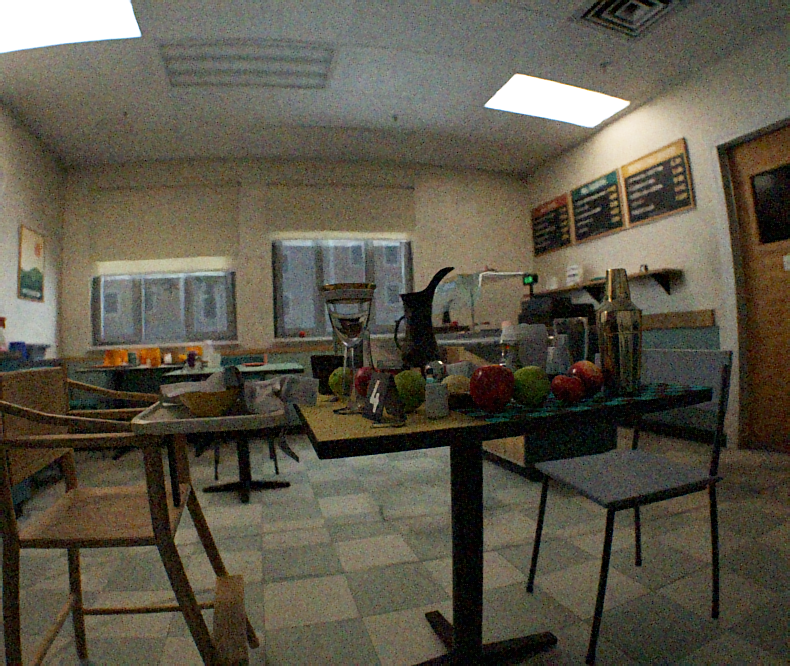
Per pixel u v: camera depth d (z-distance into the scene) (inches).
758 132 90.95
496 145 167.02
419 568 63.47
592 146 154.49
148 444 26.51
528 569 60.11
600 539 66.57
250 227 167.84
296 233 171.75
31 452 27.93
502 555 65.50
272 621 49.71
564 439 100.09
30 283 122.20
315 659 42.44
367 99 129.68
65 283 148.17
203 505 91.76
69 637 40.96
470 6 87.16
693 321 116.70
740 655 32.70
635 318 29.59
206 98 119.45
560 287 167.26
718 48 91.17
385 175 182.65
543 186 187.90
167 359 148.93
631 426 143.86
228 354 164.06
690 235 116.64
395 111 138.37
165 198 158.52
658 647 37.91
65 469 35.62
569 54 104.16
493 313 194.23
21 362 87.58
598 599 38.48
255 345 167.63
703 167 108.89
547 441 98.80
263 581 59.80
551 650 41.18
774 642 32.62
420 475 112.08
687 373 47.09
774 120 84.09
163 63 98.52
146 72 100.93
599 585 38.71
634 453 53.45
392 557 67.58
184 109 123.79
